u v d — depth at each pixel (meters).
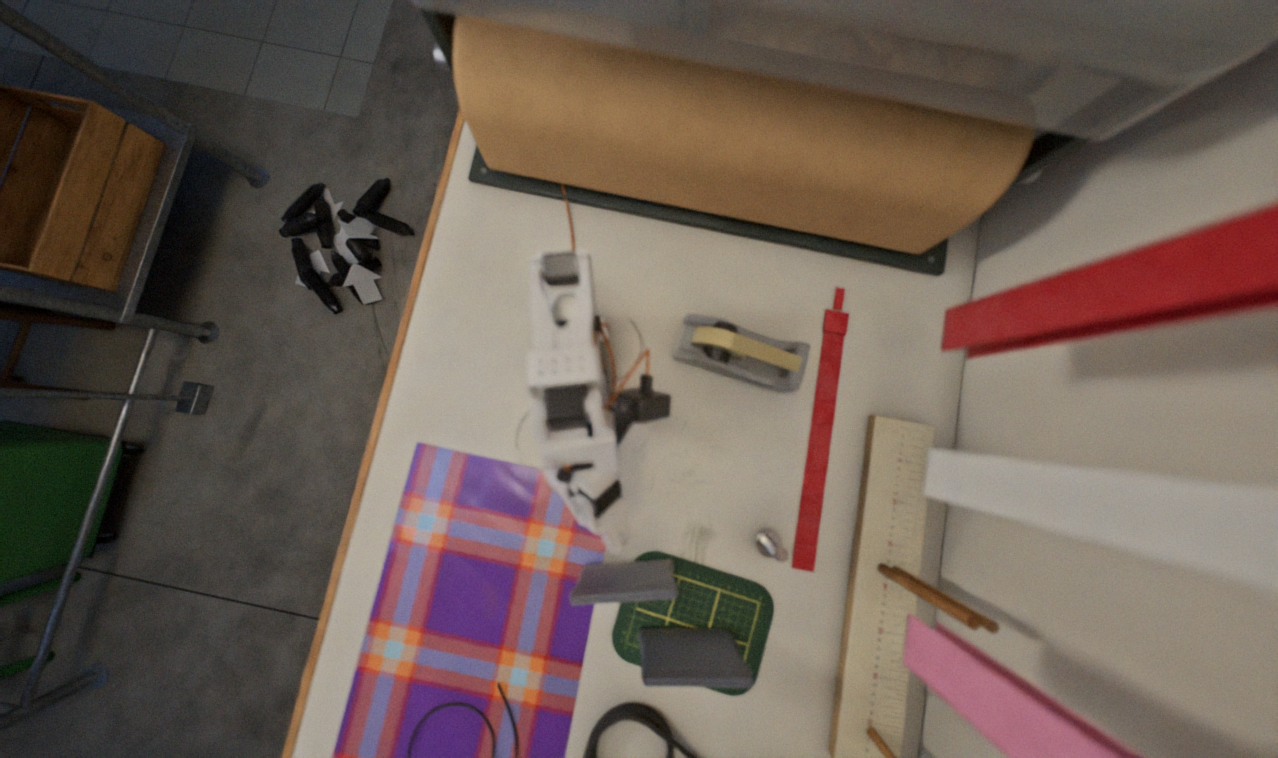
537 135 0.448
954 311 0.342
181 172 1.231
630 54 0.393
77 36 1.542
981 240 0.554
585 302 0.340
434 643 0.493
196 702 1.291
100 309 1.114
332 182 1.486
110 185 1.116
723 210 0.513
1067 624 0.366
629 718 0.461
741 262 0.550
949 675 0.279
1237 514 0.167
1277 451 0.269
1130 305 0.219
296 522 1.353
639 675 0.492
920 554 0.494
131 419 1.387
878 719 0.473
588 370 0.303
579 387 0.303
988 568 0.449
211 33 1.548
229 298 1.435
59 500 1.159
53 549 1.165
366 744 0.480
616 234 0.553
